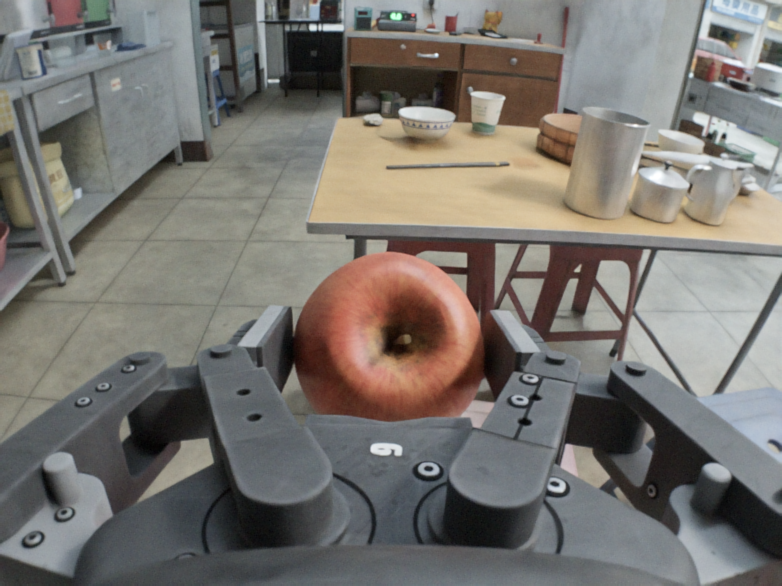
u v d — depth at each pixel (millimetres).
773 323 1709
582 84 2637
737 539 57
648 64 2179
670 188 643
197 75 2589
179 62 2535
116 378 88
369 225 607
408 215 635
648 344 1560
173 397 97
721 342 1586
